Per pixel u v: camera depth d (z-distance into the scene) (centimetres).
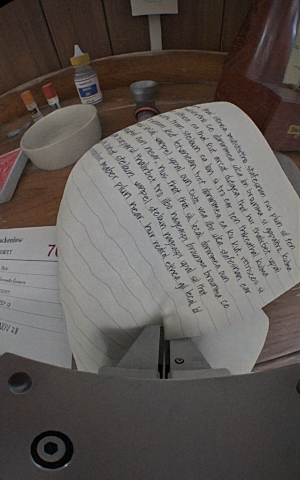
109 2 12.8
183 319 9.0
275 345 10.9
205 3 13.3
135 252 9.1
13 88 23.3
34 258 14.8
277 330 11.3
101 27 17.0
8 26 11.2
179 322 8.9
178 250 10.5
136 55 22.0
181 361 6.6
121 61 22.8
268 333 11.3
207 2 13.1
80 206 8.2
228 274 10.1
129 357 6.9
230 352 8.7
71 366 11.2
